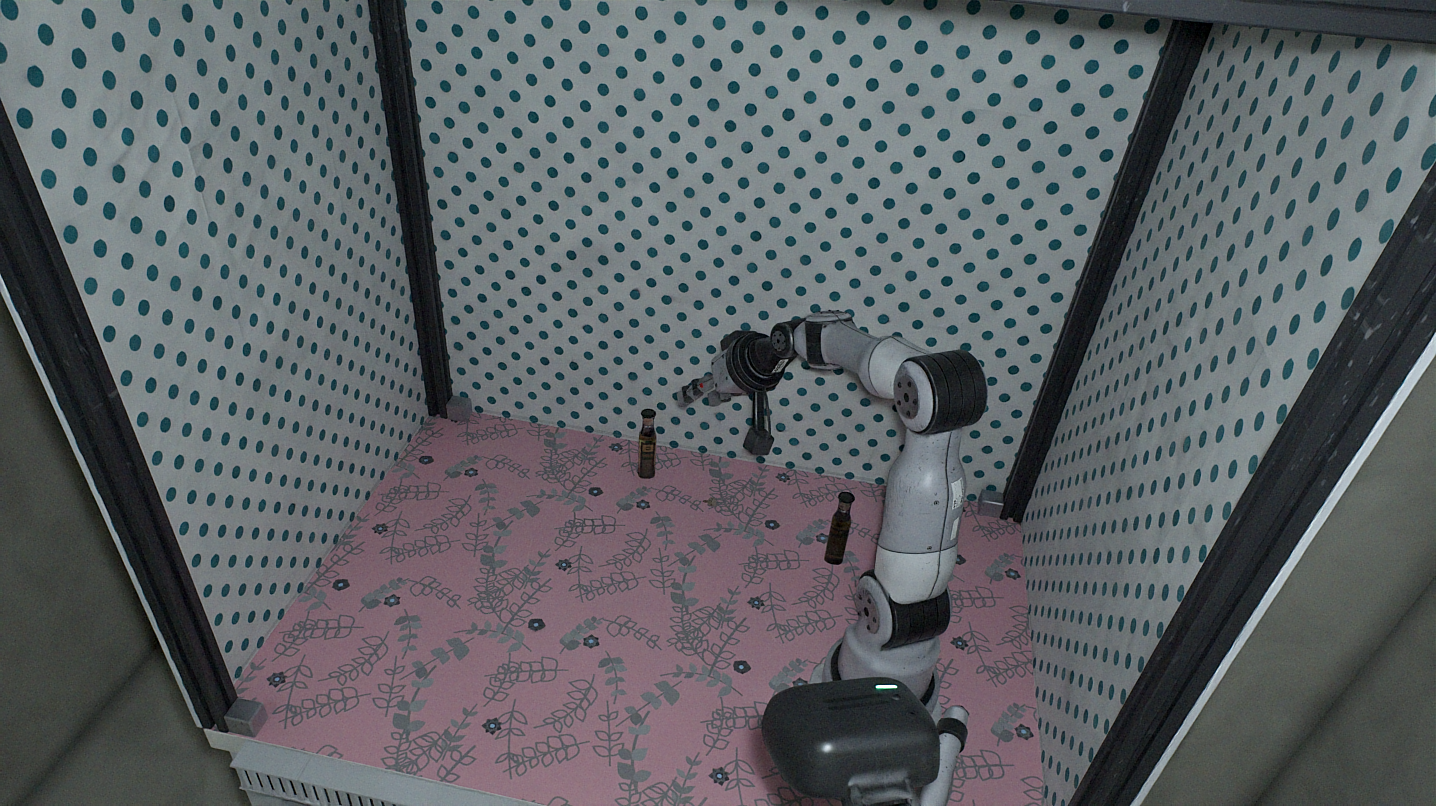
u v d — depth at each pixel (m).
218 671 0.979
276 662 1.089
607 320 1.317
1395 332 0.511
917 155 1.094
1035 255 1.137
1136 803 0.779
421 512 1.292
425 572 1.208
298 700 1.052
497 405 1.451
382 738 1.022
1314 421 0.545
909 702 0.516
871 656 0.935
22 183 0.653
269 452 1.050
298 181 1.014
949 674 1.134
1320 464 0.566
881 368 0.843
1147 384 0.925
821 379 1.304
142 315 0.824
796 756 0.493
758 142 1.122
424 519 1.281
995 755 1.052
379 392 1.281
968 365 0.785
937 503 0.823
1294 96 0.722
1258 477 0.598
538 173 1.204
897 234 1.156
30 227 0.672
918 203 1.128
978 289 1.178
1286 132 0.724
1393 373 0.518
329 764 0.998
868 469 1.381
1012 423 1.285
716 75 1.085
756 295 1.246
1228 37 0.885
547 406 1.432
